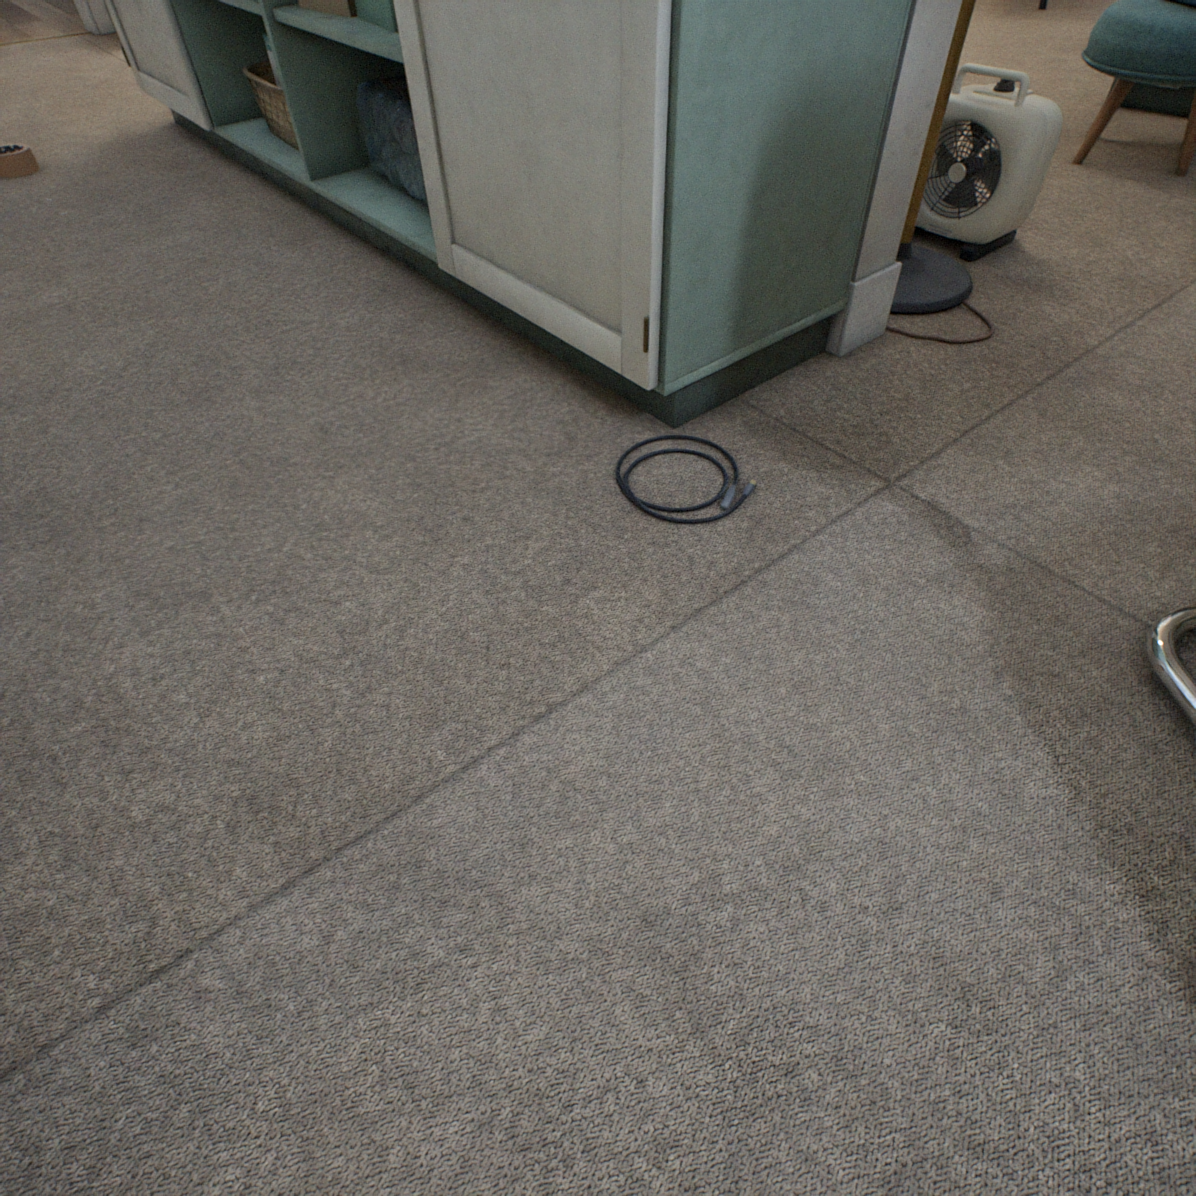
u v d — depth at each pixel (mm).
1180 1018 575
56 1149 542
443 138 1135
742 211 933
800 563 922
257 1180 525
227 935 639
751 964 610
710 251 937
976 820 688
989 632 838
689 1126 538
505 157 1040
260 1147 538
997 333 1287
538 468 1067
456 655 841
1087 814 688
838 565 917
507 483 1046
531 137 978
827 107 927
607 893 654
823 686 796
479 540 968
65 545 988
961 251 1478
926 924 627
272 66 1785
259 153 1780
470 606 890
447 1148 534
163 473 1089
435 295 1451
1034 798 701
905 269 1375
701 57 775
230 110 1930
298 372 1271
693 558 933
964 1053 563
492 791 725
